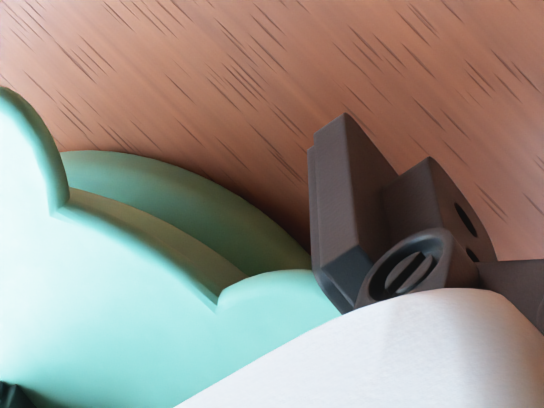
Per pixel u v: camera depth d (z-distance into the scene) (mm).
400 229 151
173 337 161
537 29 186
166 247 159
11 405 172
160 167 217
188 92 216
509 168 197
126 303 162
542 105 191
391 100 201
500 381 84
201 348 160
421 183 157
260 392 100
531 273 124
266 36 206
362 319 99
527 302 120
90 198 186
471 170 200
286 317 153
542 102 190
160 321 161
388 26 196
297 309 152
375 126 204
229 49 209
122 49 218
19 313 171
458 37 192
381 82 200
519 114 193
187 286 157
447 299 95
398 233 151
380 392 90
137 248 158
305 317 152
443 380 86
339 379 94
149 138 223
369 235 144
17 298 170
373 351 95
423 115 200
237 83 211
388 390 89
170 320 161
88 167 217
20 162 160
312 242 149
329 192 154
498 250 203
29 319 170
